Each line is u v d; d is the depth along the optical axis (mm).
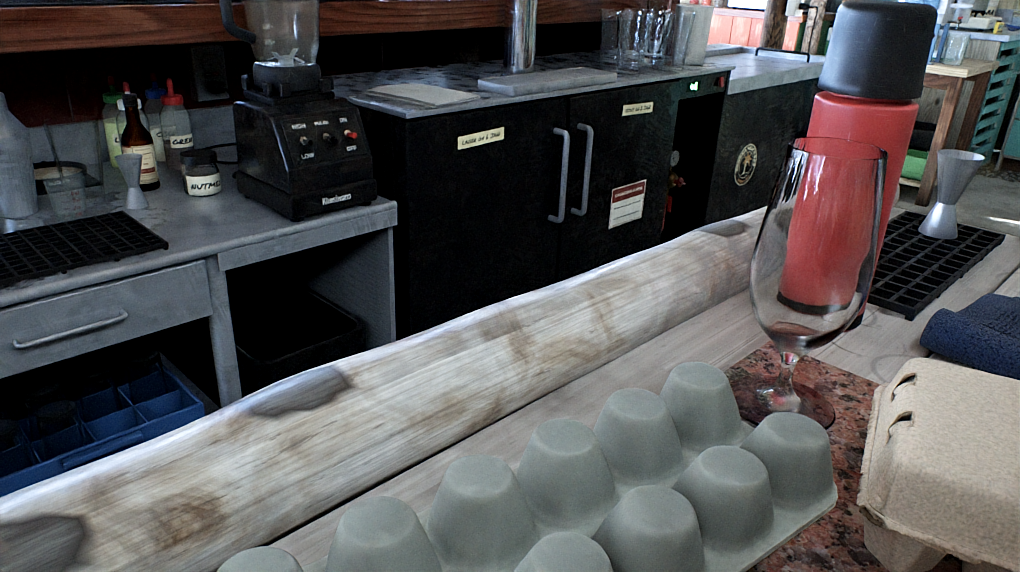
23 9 1083
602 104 1761
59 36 1125
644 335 587
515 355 487
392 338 1535
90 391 1392
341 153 1310
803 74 2718
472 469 312
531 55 1713
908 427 377
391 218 1410
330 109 1312
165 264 1124
